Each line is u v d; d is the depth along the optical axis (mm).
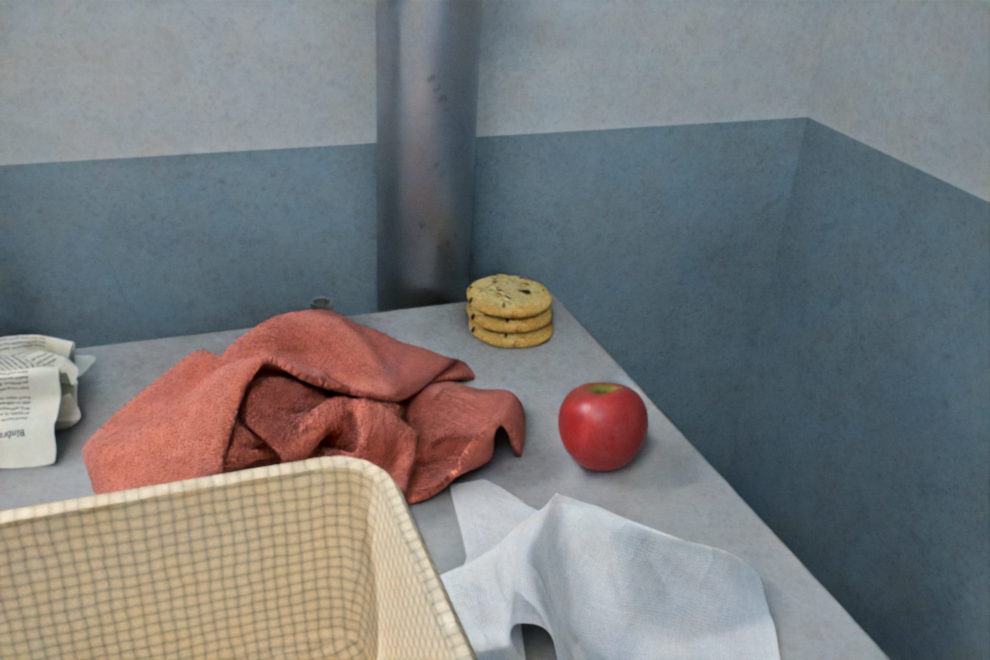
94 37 868
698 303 1282
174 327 1033
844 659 593
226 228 999
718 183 1196
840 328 1189
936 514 1079
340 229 1045
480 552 654
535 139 1076
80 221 943
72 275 966
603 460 722
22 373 722
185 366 746
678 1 1055
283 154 982
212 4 889
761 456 1384
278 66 938
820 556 1286
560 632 567
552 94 1056
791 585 648
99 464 673
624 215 1169
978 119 957
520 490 721
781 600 635
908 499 1118
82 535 489
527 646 588
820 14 1128
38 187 914
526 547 575
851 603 1239
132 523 496
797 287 1258
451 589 615
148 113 916
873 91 1085
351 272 1076
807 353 1256
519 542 599
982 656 1043
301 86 955
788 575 656
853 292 1159
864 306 1144
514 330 904
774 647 594
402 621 486
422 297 996
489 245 1122
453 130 917
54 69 869
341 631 570
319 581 554
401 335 917
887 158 1078
